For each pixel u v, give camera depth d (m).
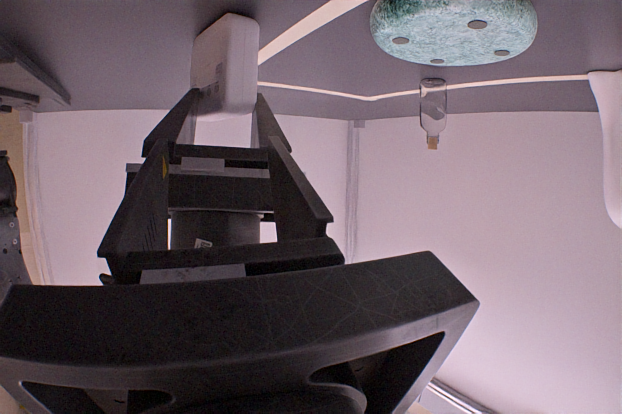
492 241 0.619
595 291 0.404
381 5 0.155
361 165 1.001
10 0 0.098
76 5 0.138
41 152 0.511
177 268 0.057
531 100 0.419
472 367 0.649
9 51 0.153
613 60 0.173
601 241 0.401
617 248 0.370
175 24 0.205
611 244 0.382
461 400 0.641
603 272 0.393
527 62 0.249
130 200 0.069
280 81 0.435
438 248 0.755
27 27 0.140
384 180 0.915
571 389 0.409
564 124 0.457
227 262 0.062
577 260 0.444
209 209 0.146
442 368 0.733
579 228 0.443
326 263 0.069
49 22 0.147
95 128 0.583
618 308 0.354
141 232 0.072
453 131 0.693
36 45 0.176
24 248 1.328
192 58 0.238
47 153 0.520
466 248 0.681
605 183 0.243
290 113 0.832
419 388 0.069
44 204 0.527
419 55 0.206
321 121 0.941
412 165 0.817
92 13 0.156
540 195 0.516
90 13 0.155
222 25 0.195
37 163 0.507
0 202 0.198
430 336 0.060
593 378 0.370
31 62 0.204
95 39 0.203
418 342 0.064
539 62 0.240
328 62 0.334
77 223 0.581
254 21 0.201
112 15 0.168
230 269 0.060
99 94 0.424
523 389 0.515
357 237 1.042
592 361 0.382
